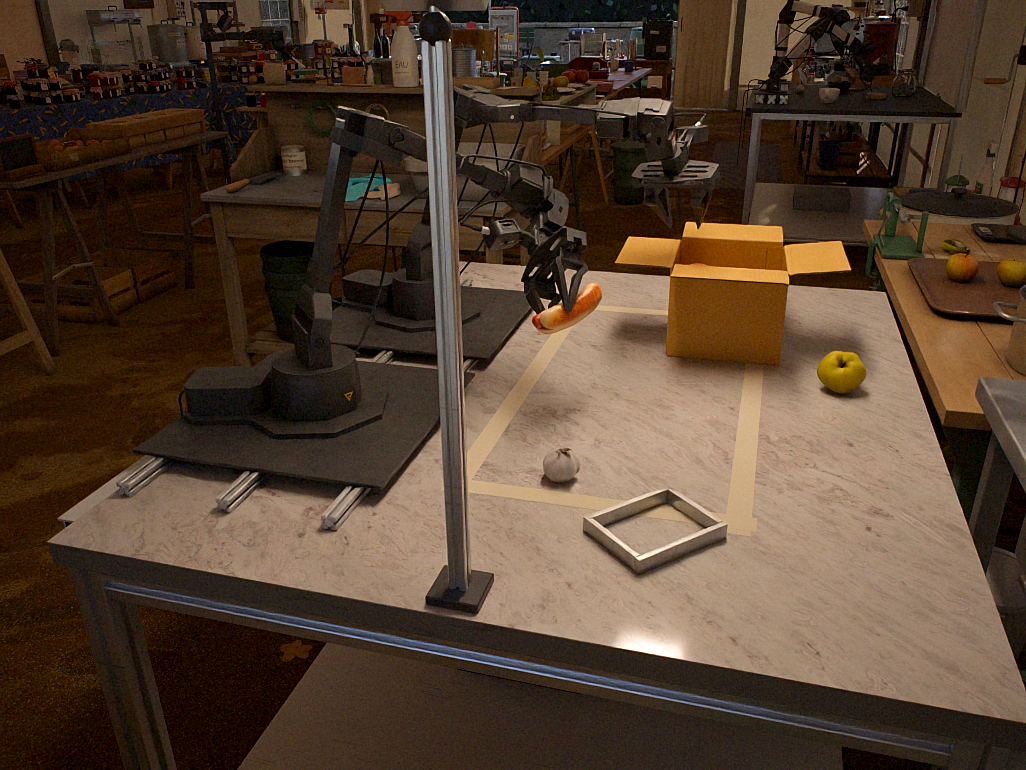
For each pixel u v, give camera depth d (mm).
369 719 1501
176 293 4493
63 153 3597
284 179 3133
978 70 4753
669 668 846
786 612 900
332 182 1176
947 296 1950
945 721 782
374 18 11157
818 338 1624
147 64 6669
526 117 1441
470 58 11203
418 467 1188
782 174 7402
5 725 1802
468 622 896
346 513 1069
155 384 3417
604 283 1954
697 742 1448
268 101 3234
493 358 1549
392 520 1067
